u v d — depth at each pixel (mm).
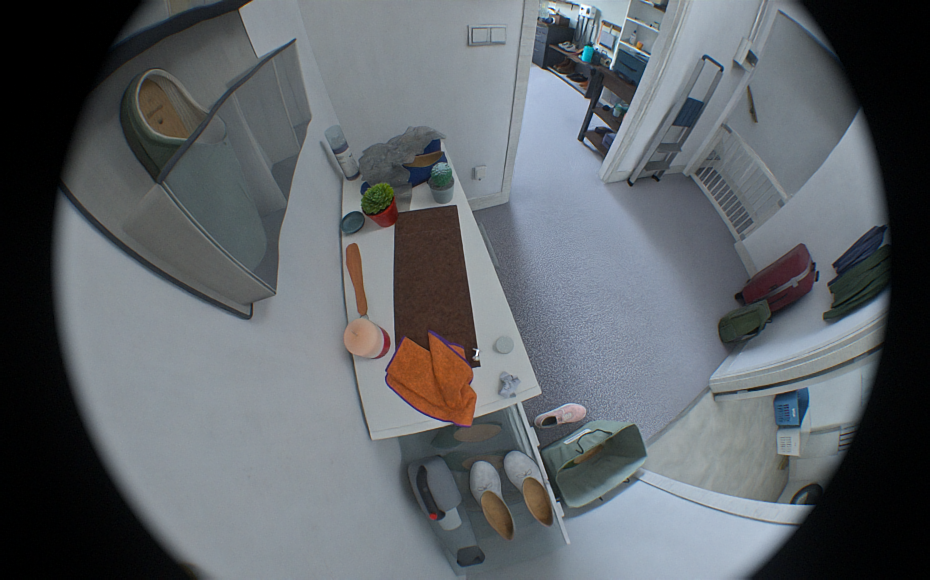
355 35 508
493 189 1449
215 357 140
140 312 63
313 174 496
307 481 179
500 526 387
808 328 399
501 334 483
